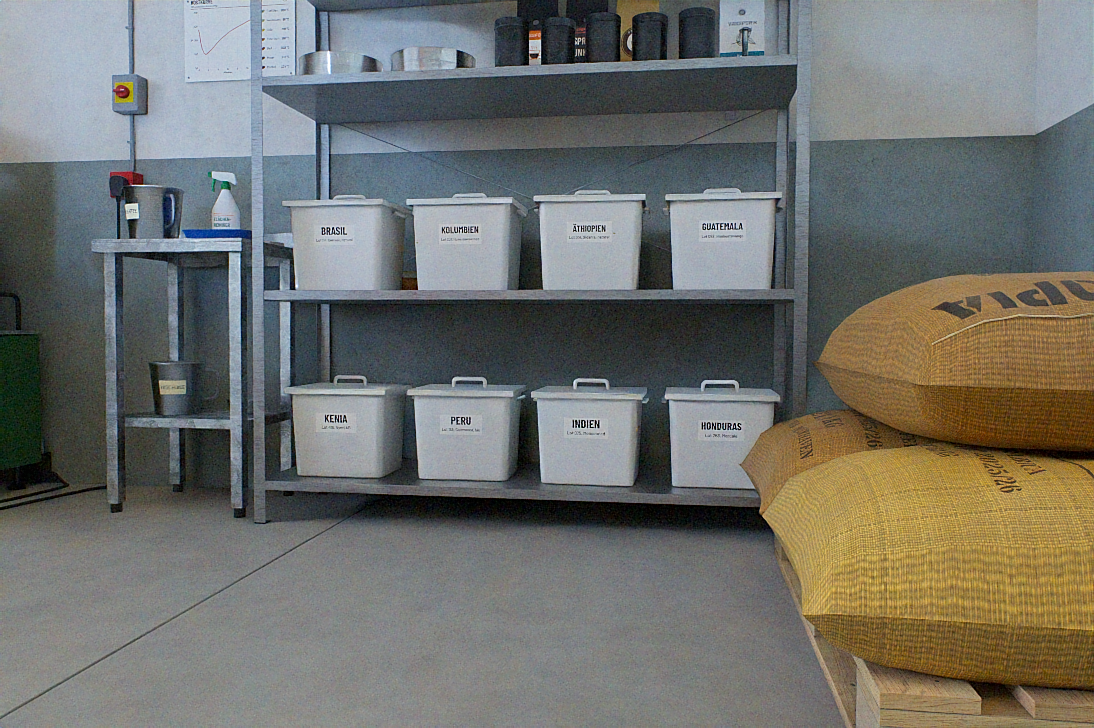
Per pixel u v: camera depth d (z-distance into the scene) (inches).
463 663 60.05
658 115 112.66
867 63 108.53
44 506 111.08
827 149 109.61
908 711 42.14
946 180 107.59
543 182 115.24
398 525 101.36
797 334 91.88
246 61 120.69
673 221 97.56
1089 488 44.03
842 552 43.99
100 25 124.17
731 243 96.45
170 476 120.63
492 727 50.50
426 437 102.49
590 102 106.90
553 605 72.59
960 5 106.65
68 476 127.40
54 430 127.49
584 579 80.07
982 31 106.37
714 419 97.30
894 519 44.64
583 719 51.58
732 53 103.75
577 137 114.35
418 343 118.62
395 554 88.53
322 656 61.21
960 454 49.40
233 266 103.84
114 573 81.37
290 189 120.66
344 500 115.67
